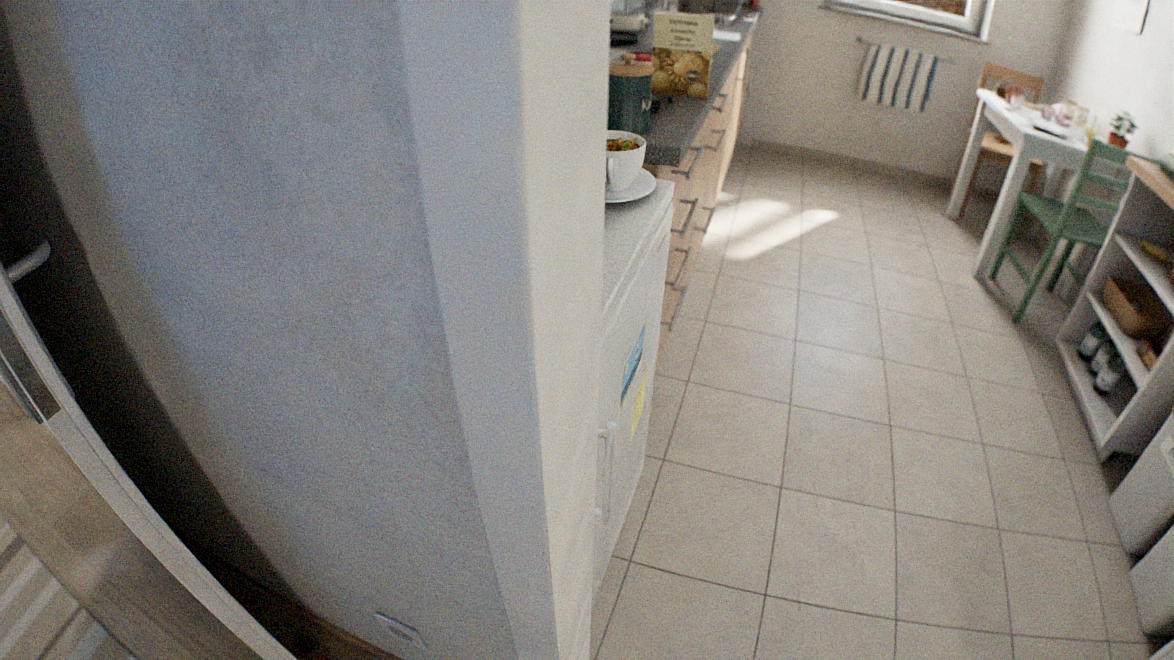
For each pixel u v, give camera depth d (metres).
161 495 1.046
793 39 3.085
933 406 1.695
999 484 1.419
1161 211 1.417
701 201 1.889
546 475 0.405
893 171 3.304
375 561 0.682
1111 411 1.510
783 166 3.301
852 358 1.893
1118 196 1.857
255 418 0.559
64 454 1.390
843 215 2.796
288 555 0.847
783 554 1.295
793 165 3.324
